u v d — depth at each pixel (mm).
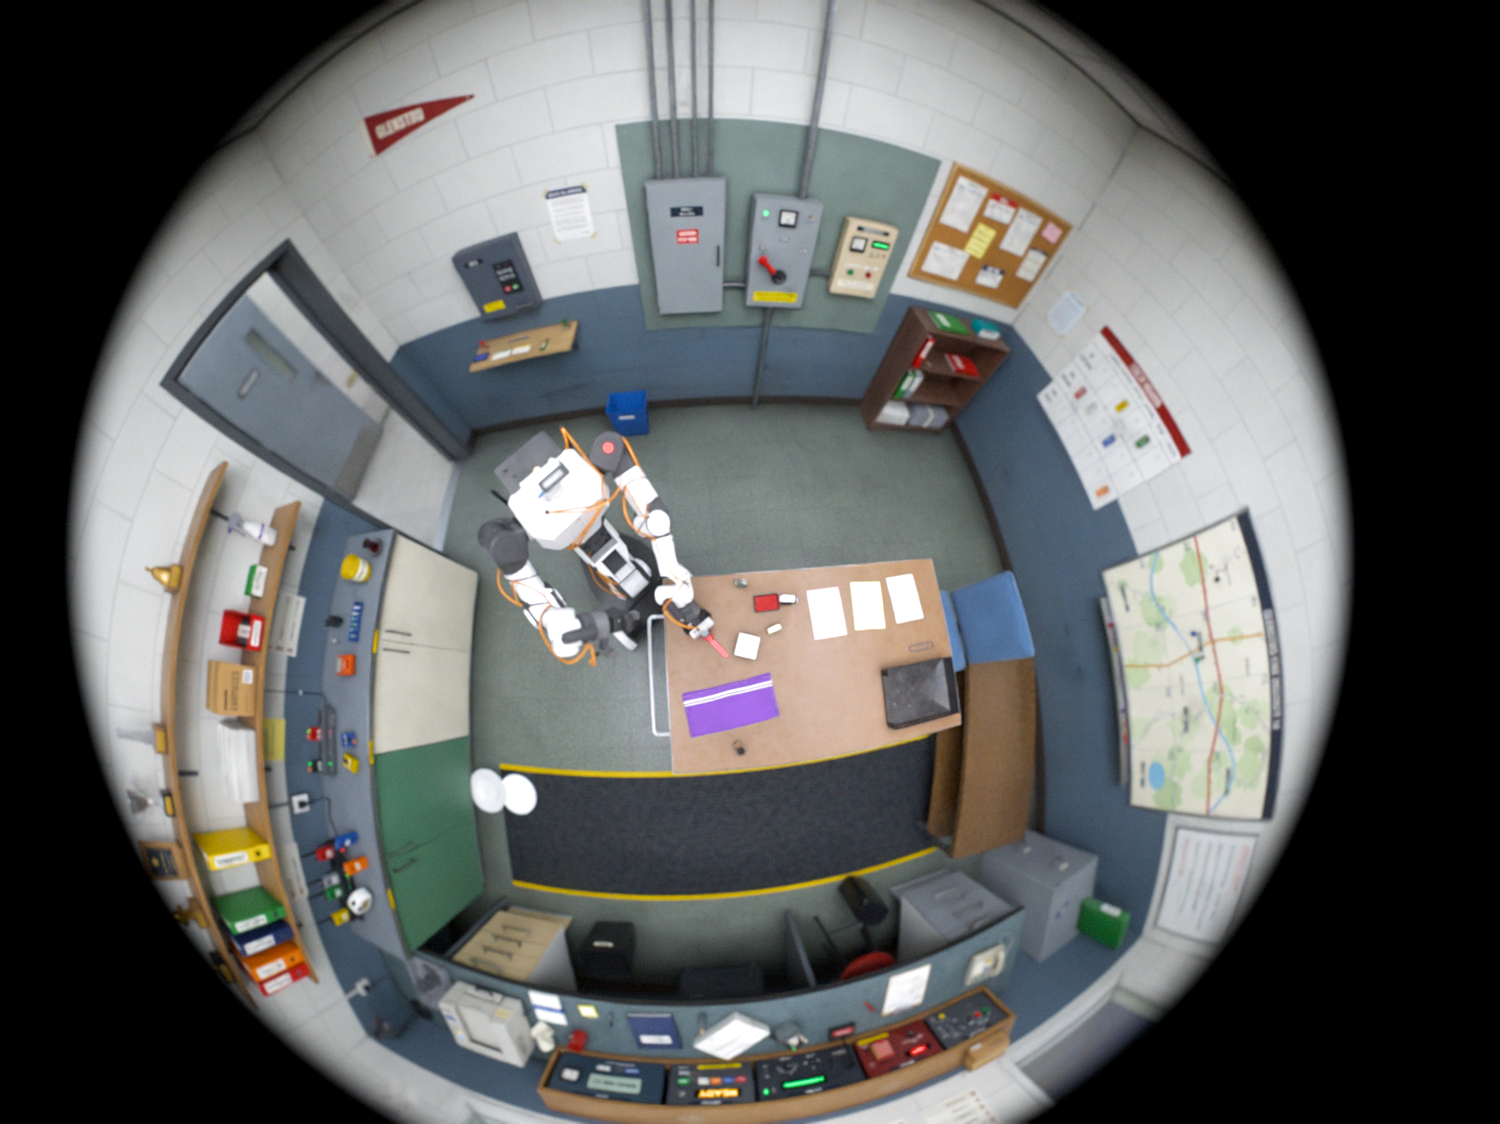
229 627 550
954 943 765
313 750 852
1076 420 1326
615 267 1437
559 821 1609
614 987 1141
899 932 1297
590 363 2073
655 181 971
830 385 2430
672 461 2428
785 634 1294
